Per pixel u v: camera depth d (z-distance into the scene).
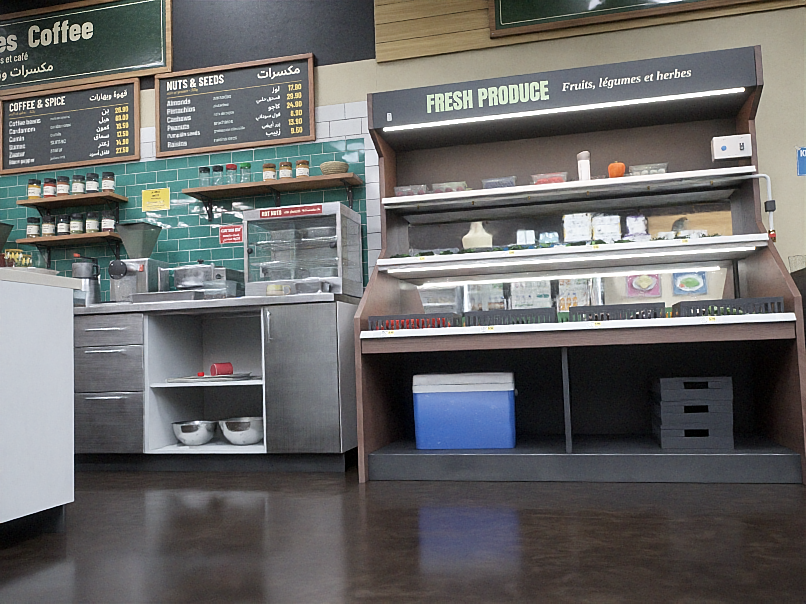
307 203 4.341
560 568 1.907
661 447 3.215
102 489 3.358
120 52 4.704
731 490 2.839
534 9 4.050
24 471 2.342
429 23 4.214
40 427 2.421
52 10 4.842
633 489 2.926
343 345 3.695
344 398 3.668
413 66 4.239
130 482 3.528
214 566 2.037
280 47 4.452
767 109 3.762
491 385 3.416
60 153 4.775
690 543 2.104
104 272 4.650
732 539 2.131
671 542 2.121
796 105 3.730
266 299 3.674
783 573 1.803
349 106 4.313
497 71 4.117
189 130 4.554
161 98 4.616
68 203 4.632
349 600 1.714
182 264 4.519
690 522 2.352
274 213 3.902
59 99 4.802
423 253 3.788
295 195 4.363
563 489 2.977
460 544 2.180
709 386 3.178
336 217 3.817
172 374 4.097
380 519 2.548
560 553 2.047
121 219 4.643
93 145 4.718
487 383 3.727
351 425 3.757
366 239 4.239
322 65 4.378
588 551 2.057
